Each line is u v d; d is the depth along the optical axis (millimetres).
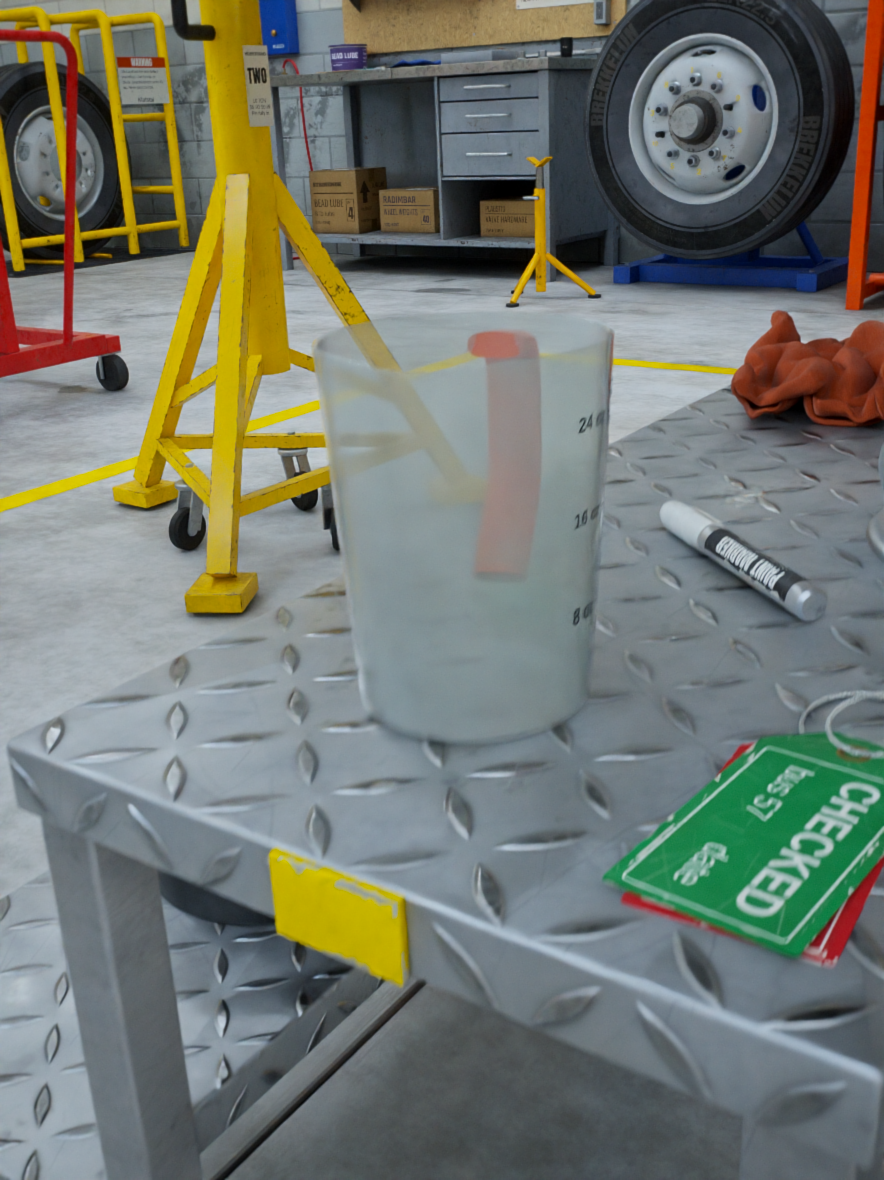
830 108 4391
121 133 6745
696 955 322
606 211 5708
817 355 885
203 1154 907
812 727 436
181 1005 687
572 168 5389
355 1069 981
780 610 537
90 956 476
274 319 2094
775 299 4638
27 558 2186
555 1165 884
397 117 6270
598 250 5911
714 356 3654
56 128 6423
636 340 3954
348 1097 954
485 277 5601
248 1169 892
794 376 852
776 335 932
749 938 324
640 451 792
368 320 2188
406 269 6014
